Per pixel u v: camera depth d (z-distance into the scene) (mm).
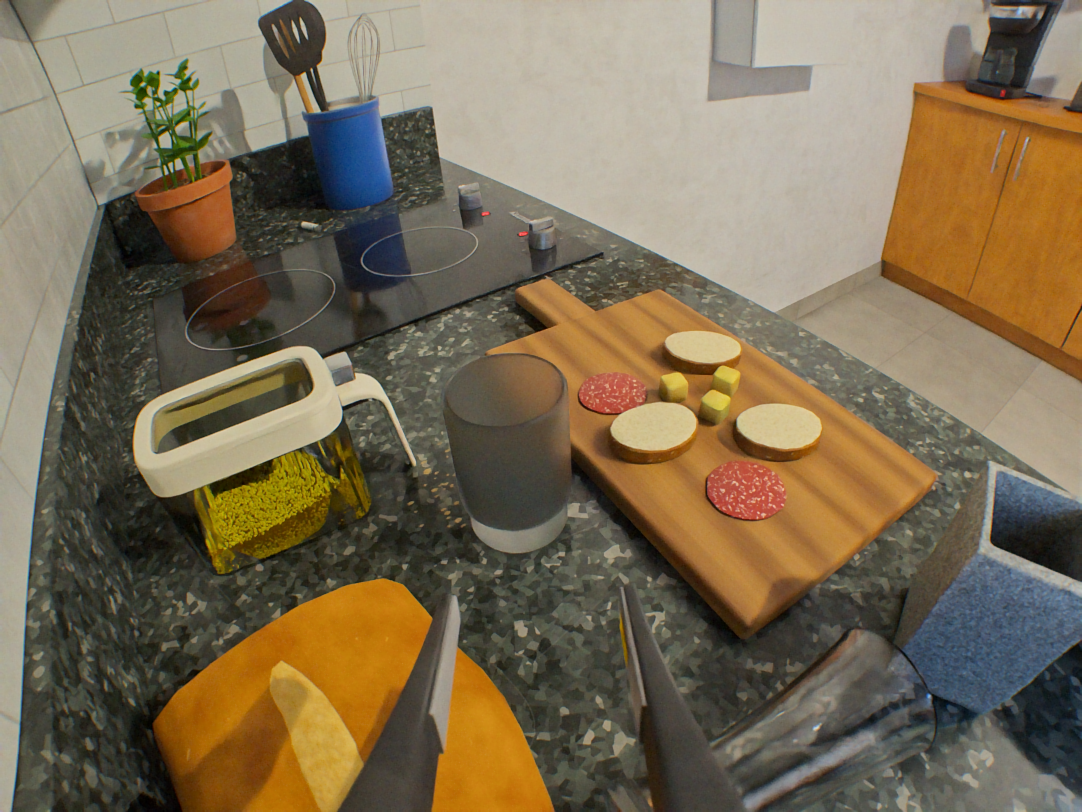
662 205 1510
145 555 375
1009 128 1661
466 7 963
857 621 304
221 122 846
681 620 319
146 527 396
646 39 1201
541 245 689
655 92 1297
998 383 1840
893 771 236
